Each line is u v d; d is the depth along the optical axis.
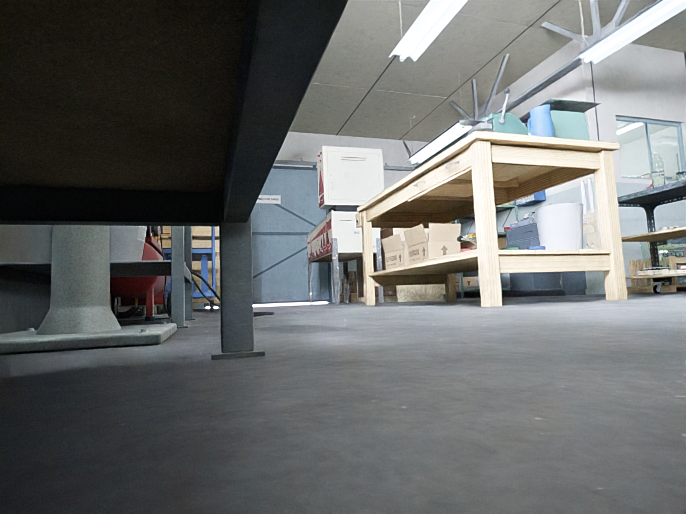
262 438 0.216
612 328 0.723
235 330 0.546
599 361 0.403
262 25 0.163
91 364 0.528
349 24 4.640
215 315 2.471
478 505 0.139
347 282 6.172
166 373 0.435
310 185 7.467
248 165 0.329
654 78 5.272
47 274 1.563
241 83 0.239
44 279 1.535
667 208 5.112
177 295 1.286
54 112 0.316
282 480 0.165
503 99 6.303
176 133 0.364
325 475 0.168
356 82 5.895
